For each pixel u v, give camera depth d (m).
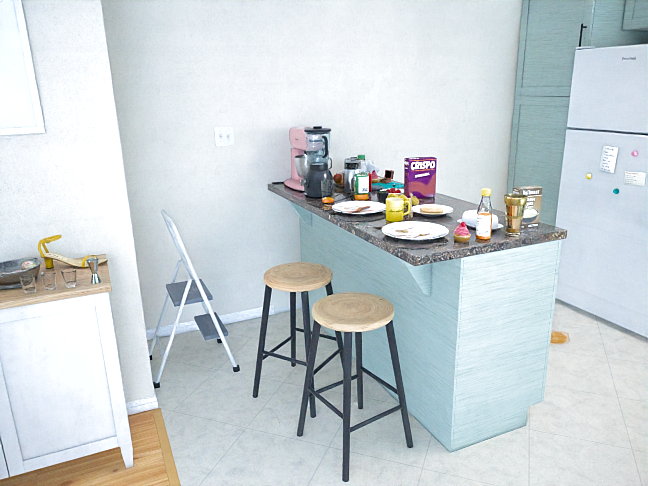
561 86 3.576
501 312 2.129
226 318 3.457
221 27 2.980
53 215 2.165
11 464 1.946
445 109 3.751
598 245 3.292
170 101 2.969
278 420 2.460
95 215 2.232
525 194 2.151
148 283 3.187
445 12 3.549
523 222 2.186
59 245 2.204
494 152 4.039
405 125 3.648
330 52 3.286
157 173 3.042
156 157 3.016
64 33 2.017
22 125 2.028
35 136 2.066
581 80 3.238
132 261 2.347
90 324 1.941
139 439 2.351
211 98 3.058
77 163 2.152
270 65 3.151
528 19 3.752
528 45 3.784
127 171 2.971
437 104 3.712
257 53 3.101
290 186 3.130
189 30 2.915
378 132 3.574
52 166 2.117
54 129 2.086
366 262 2.677
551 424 2.392
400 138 3.658
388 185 3.180
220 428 2.413
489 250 2.013
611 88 3.064
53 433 1.989
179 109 3.001
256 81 3.141
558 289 3.632
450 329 2.091
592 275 3.364
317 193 2.840
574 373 2.801
